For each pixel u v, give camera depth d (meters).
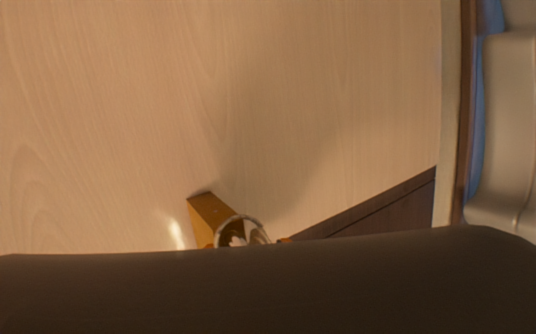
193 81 0.147
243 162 0.172
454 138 0.332
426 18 0.245
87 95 0.122
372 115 0.227
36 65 0.109
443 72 0.324
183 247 0.161
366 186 0.239
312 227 0.215
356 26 0.200
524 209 0.264
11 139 0.109
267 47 0.166
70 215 0.127
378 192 0.250
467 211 0.296
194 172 0.156
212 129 0.157
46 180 0.119
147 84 0.135
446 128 0.338
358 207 0.240
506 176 0.293
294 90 0.182
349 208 0.234
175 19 0.136
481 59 0.292
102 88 0.125
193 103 0.149
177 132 0.147
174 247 0.158
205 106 0.153
